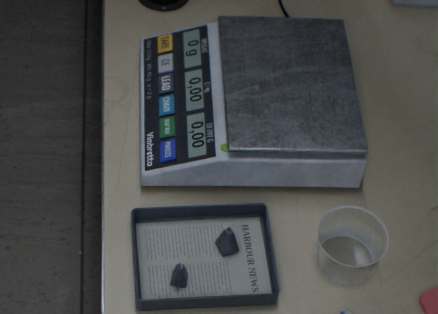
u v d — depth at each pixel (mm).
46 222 2491
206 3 1604
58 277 2411
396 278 1341
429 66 1543
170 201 1401
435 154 1451
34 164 2582
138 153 1443
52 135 2631
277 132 1351
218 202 1401
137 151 1445
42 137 2627
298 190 1413
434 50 1562
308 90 1391
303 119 1363
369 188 1417
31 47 2795
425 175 1431
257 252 1356
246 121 1360
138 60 1536
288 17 1584
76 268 2424
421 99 1506
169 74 1448
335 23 1462
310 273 1344
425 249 1366
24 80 2730
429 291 1320
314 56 1425
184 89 1431
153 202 1400
